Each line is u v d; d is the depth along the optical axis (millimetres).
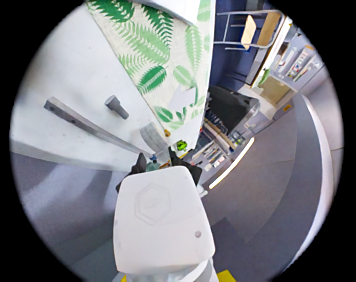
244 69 1134
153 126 177
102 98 89
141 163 121
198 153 2156
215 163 3417
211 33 62
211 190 2031
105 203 153
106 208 142
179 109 257
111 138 154
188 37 67
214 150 3953
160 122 257
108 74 67
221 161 3381
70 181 81
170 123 296
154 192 59
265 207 348
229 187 1435
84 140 108
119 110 120
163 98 184
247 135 3249
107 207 149
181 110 268
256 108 696
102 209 127
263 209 351
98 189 164
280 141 794
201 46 91
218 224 486
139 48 60
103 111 108
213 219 827
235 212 660
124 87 104
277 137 964
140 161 118
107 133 144
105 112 113
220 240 282
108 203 164
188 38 69
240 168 1779
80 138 97
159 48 74
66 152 76
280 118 1163
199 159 3925
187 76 159
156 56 86
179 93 197
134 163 372
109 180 240
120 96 113
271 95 2052
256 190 682
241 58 769
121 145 197
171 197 54
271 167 702
